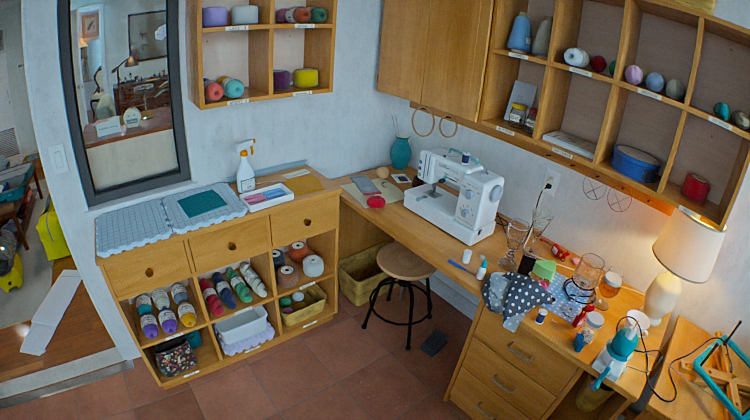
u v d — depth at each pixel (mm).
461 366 1410
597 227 1358
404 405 1541
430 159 1533
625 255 1272
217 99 1168
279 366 1682
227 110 1435
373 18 1695
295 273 1681
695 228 818
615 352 849
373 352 1828
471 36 1315
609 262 1339
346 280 2109
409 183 1955
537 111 1217
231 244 1318
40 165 3500
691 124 934
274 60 1466
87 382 1303
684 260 851
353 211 2096
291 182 1605
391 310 2124
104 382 1344
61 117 964
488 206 1405
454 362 1789
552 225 1540
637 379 832
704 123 890
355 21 1639
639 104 1083
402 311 2122
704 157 919
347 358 1778
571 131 1349
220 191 1447
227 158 1529
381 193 1816
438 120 1932
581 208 1403
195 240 1236
